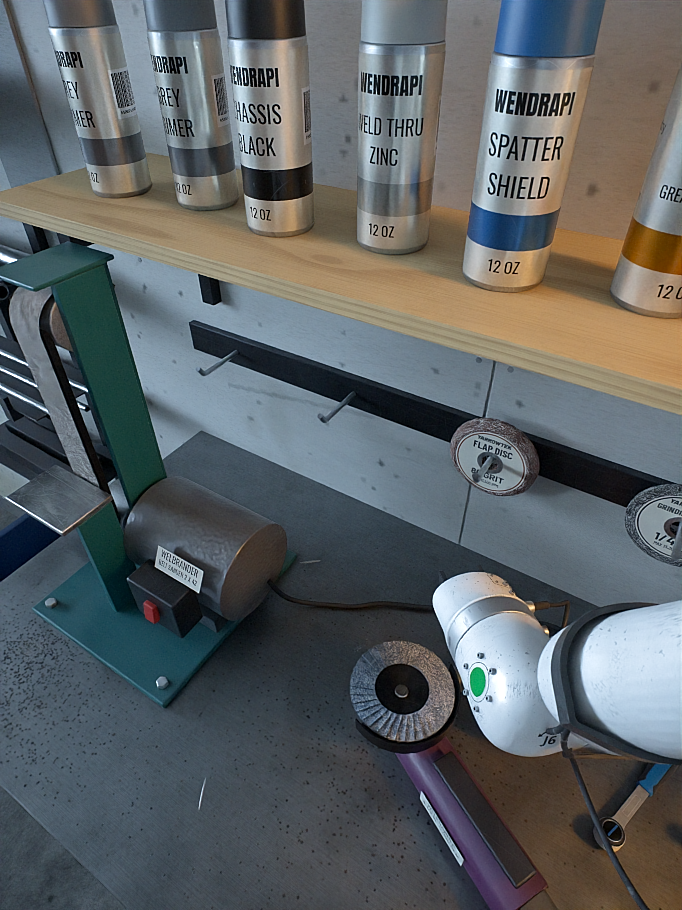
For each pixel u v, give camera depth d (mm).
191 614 719
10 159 963
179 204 625
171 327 993
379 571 864
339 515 951
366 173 479
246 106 480
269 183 514
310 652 763
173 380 1082
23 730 688
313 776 647
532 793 632
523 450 683
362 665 655
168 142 576
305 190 531
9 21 792
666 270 397
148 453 754
